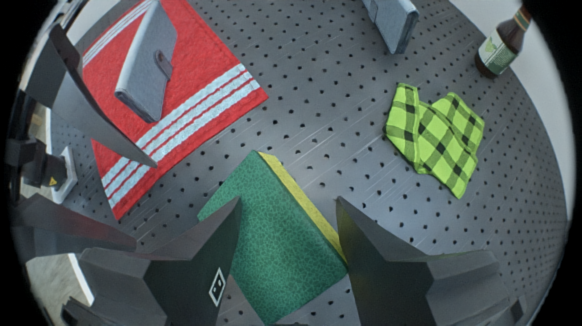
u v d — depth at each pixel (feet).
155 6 0.906
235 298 0.912
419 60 1.076
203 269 0.258
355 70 1.080
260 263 0.394
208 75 1.116
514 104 0.992
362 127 1.021
